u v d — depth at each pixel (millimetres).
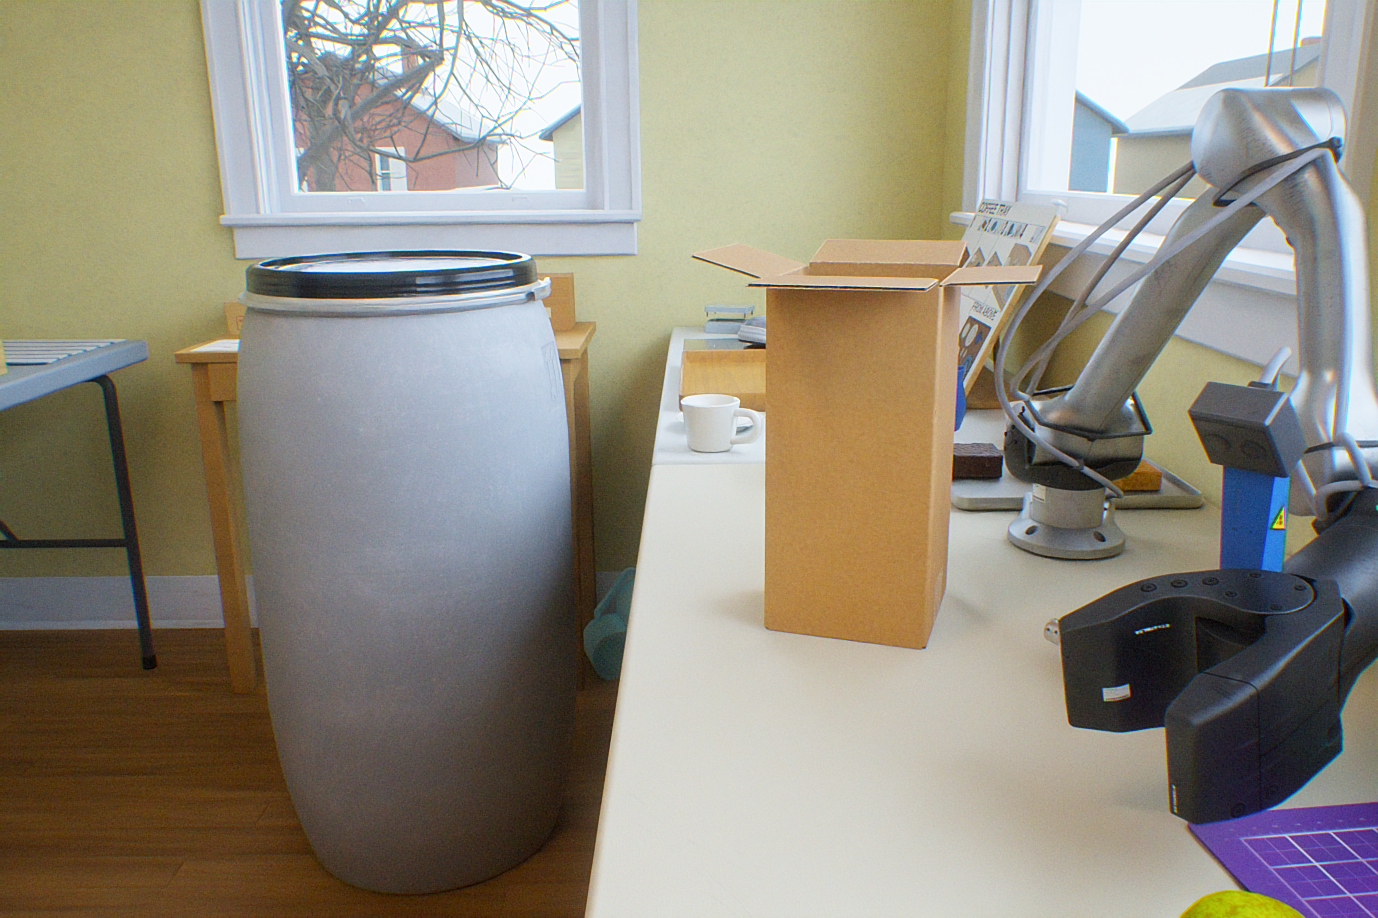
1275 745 510
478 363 1530
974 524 1116
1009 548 1045
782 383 813
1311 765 535
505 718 1656
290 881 1754
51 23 2397
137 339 2572
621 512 2676
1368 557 580
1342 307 650
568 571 1761
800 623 856
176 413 2616
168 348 2577
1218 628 552
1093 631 569
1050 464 1008
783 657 819
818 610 848
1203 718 491
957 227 2346
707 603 922
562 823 1900
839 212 2495
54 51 2411
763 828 608
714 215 2497
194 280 2537
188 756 2132
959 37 2311
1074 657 578
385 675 1572
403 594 1545
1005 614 893
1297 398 682
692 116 2443
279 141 2516
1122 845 589
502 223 2490
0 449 2639
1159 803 628
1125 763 670
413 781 1622
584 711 2291
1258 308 1061
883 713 734
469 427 1529
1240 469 570
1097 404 959
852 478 813
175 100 2437
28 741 2196
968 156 2171
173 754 2140
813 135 2453
